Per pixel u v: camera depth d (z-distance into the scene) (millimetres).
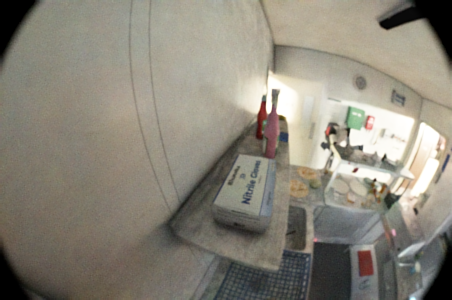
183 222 288
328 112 2038
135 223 176
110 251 125
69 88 65
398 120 1248
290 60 1892
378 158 941
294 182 1385
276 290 532
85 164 101
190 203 307
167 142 228
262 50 887
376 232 903
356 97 1638
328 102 1955
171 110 220
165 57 172
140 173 182
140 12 95
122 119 139
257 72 810
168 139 229
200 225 290
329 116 2061
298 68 1908
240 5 353
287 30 1123
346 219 1048
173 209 272
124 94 132
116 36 88
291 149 2493
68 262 56
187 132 277
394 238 438
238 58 454
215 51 298
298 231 1056
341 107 1875
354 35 622
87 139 100
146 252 197
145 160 188
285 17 810
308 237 827
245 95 628
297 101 2038
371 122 1632
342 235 1191
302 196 1192
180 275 325
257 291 539
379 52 610
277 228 274
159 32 140
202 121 323
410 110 949
